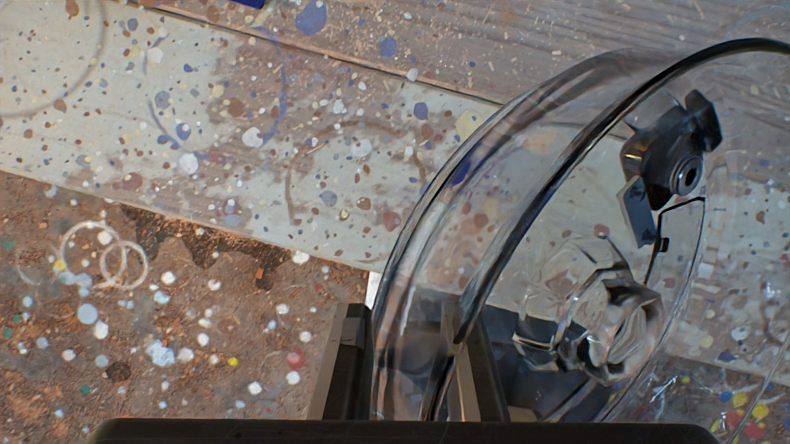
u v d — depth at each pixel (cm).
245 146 43.3
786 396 132.6
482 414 10.4
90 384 136.2
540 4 41.7
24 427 137.8
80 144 43.6
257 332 133.9
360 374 12.0
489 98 42.7
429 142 42.9
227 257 132.1
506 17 41.9
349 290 132.3
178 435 8.4
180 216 44.1
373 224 43.8
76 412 137.1
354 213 43.7
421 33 42.1
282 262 131.9
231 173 43.6
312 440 8.3
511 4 41.8
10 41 42.9
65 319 134.6
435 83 42.7
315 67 42.6
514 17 41.8
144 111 43.2
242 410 136.1
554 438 8.3
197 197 43.8
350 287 132.2
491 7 41.8
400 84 42.6
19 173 44.1
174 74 42.9
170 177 43.7
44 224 131.8
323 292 132.5
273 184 43.6
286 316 133.3
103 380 136.0
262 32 42.4
